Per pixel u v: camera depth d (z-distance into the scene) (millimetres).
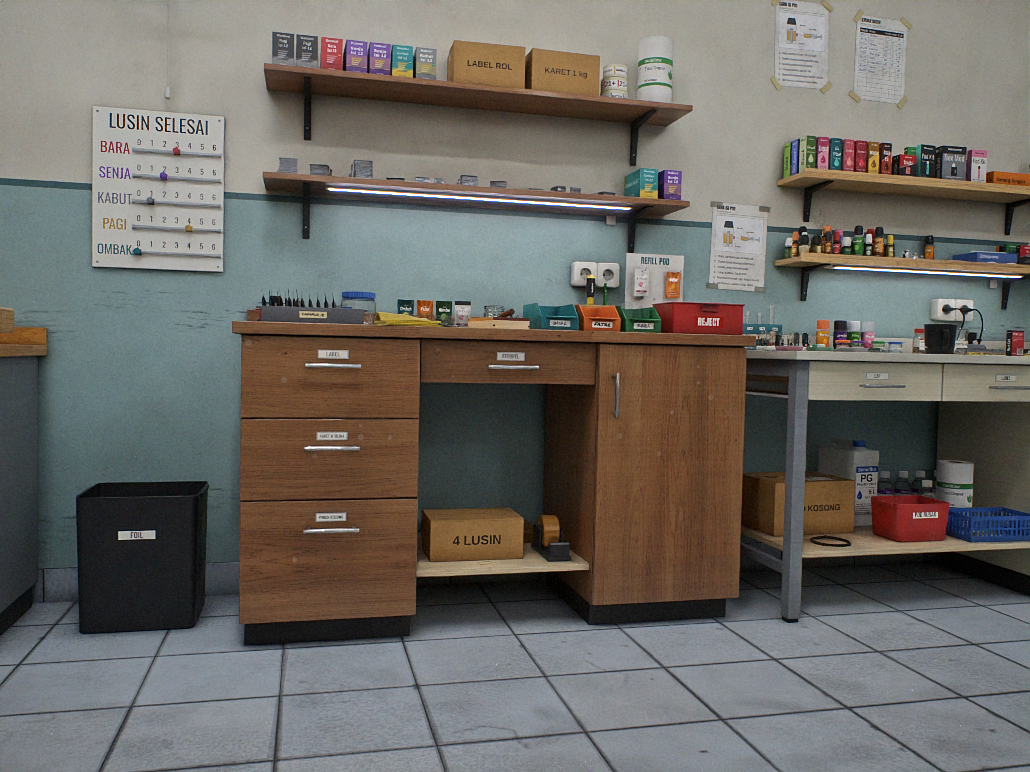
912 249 3143
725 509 2411
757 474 2838
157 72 2498
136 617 2247
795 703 1878
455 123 2716
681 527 2381
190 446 2566
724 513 2411
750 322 2997
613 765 1577
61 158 2447
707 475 2393
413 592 2206
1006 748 1680
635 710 1824
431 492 2750
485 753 1614
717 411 2392
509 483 2811
